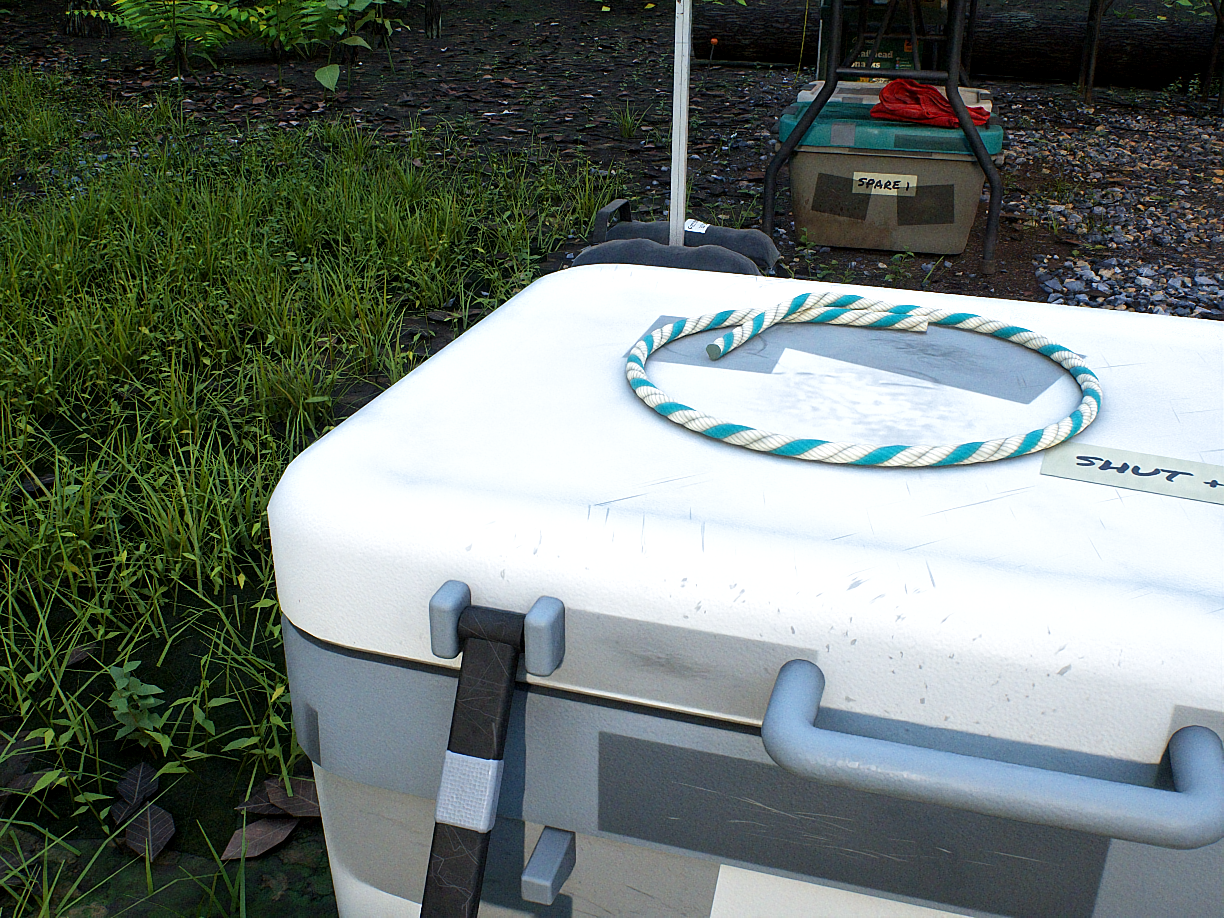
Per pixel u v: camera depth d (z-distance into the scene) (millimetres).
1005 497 522
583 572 471
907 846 471
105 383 1841
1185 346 715
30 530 1357
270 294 2165
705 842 500
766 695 463
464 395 628
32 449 1555
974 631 431
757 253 2352
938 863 469
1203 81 5452
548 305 762
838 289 802
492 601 484
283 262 2219
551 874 504
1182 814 374
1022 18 5585
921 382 652
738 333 696
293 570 517
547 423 594
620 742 493
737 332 697
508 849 543
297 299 2102
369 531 496
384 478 525
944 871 470
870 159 2496
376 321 2048
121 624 1194
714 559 464
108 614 1192
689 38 2197
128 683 1020
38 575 1252
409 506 501
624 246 2260
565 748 503
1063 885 456
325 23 6174
